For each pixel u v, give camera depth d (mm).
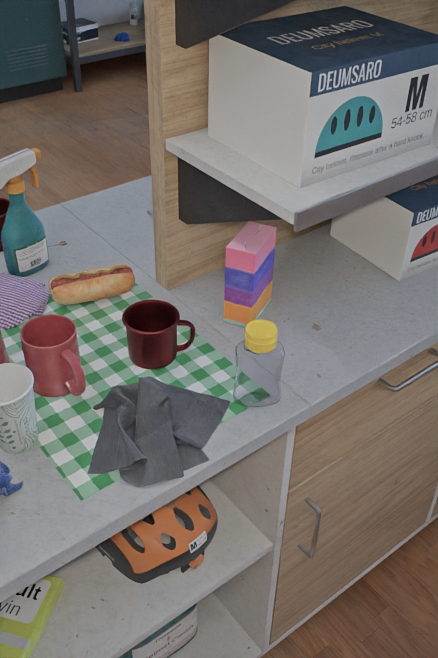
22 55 4258
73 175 3618
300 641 1684
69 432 1005
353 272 1351
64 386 1052
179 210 1205
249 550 1299
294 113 940
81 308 1239
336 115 955
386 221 1305
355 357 1151
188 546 1202
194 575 1256
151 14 1012
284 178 1006
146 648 1442
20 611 1163
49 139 3969
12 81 4300
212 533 1250
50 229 1454
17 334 1178
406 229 1268
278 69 935
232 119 1057
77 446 984
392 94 1002
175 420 1025
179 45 1032
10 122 4150
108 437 997
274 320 1226
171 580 1247
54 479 939
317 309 1254
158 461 955
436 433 1548
